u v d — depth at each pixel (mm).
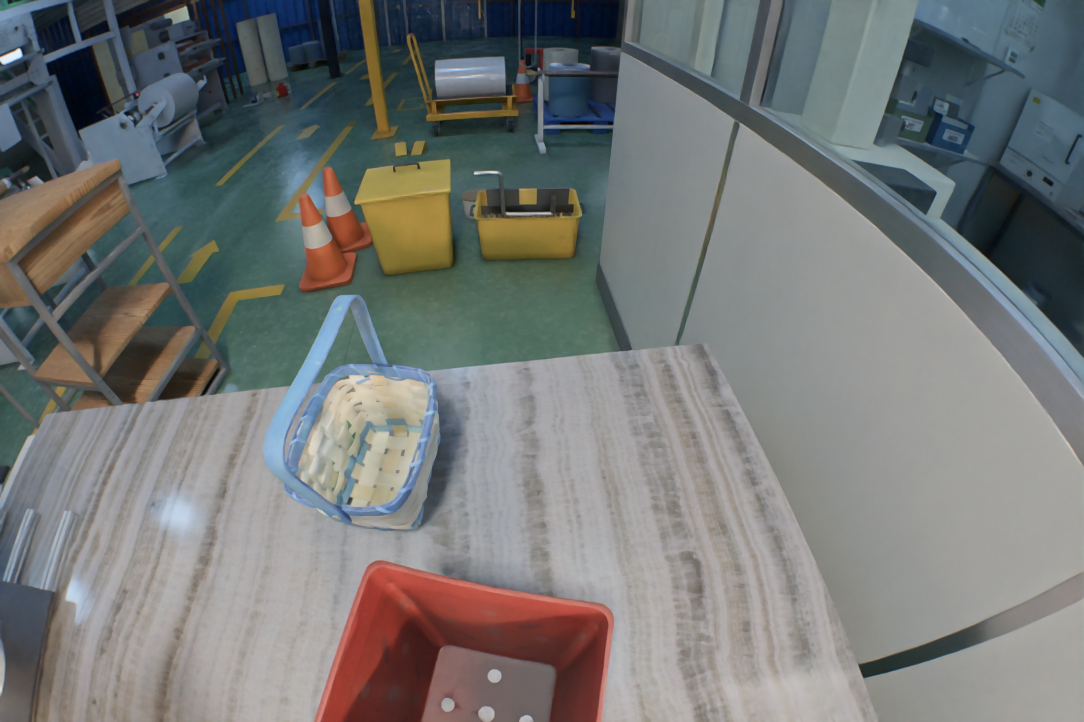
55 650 296
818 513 645
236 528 467
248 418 584
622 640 415
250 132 4107
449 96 3399
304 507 498
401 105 4410
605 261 1914
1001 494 324
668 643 413
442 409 616
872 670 485
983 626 320
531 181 2890
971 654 329
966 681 325
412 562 464
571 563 474
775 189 685
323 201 2697
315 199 2725
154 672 325
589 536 497
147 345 1367
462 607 337
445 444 576
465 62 3268
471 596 315
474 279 2087
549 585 455
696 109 910
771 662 393
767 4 577
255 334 1788
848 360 565
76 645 312
